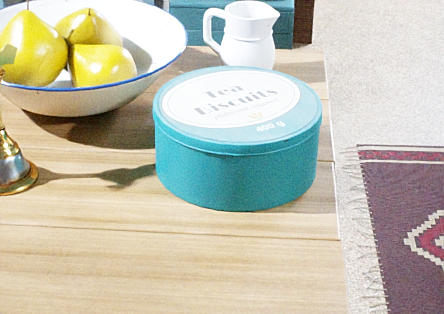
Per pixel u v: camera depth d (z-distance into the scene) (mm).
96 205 900
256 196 885
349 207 2226
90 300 778
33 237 853
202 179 881
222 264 823
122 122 1042
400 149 2457
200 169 877
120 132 1023
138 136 1016
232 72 983
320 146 1003
